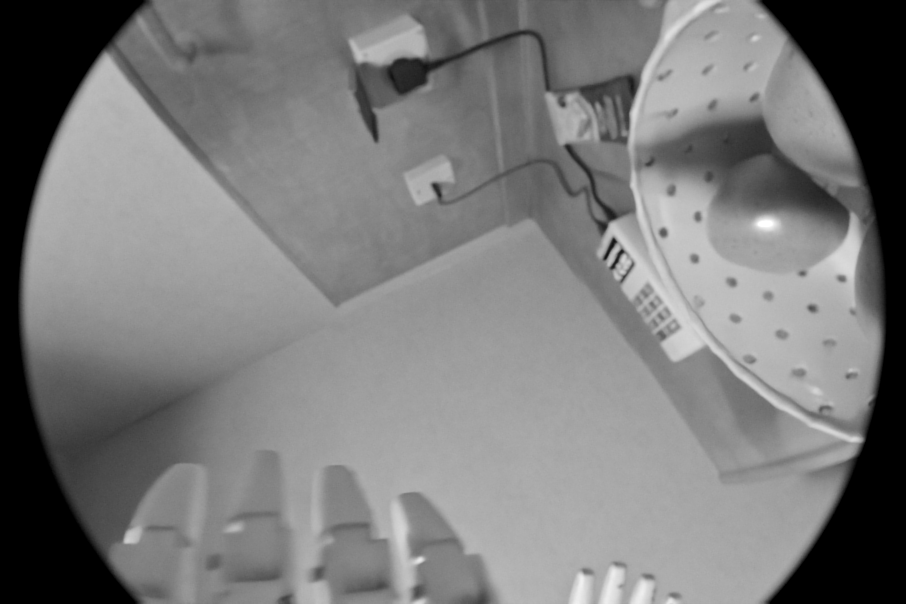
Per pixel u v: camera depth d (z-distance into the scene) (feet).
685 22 0.517
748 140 0.810
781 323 0.802
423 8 1.476
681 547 1.841
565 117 1.592
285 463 2.488
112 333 2.091
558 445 2.227
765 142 0.806
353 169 1.973
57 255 1.557
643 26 1.047
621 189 1.609
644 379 2.306
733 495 1.899
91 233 1.581
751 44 0.594
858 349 0.648
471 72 1.802
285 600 0.199
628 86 1.186
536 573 1.929
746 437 1.495
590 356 2.443
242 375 2.888
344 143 1.835
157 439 2.760
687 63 0.640
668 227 0.907
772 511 1.805
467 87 1.860
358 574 0.231
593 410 2.282
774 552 1.699
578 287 2.694
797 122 0.394
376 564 0.239
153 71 1.225
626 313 2.109
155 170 1.524
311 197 1.999
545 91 1.794
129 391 2.560
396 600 0.222
